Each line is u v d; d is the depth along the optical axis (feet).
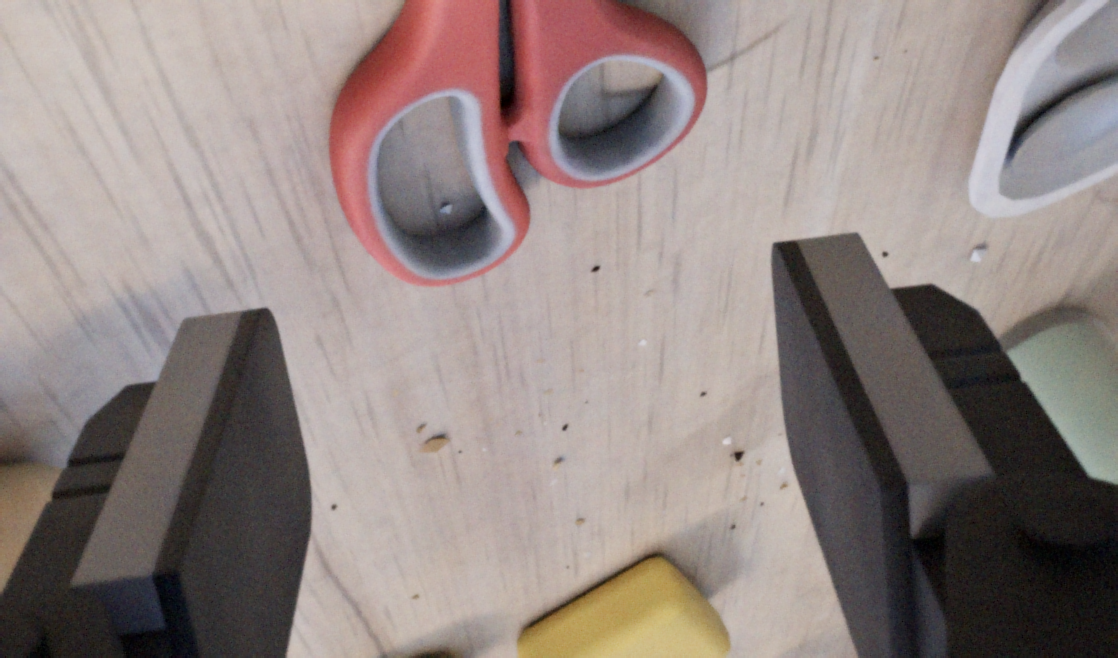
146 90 0.764
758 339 1.394
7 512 0.904
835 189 1.210
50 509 0.341
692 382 1.407
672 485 1.616
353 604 1.475
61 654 0.267
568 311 1.175
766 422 1.587
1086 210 1.492
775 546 1.989
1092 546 0.250
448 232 0.986
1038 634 0.239
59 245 0.833
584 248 1.104
